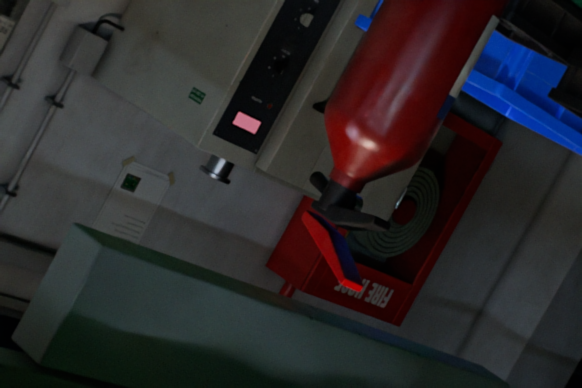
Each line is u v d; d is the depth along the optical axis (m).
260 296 1.056
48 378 0.950
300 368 1.105
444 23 1.355
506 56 1.752
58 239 4.538
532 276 6.059
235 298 1.027
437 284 5.890
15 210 4.385
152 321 0.984
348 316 5.612
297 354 1.096
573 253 5.966
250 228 5.064
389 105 1.362
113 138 4.510
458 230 5.830
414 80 1.360
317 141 4.163
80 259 0.938
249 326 1.048
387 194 4.458
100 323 0.954
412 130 1.372
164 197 4.748
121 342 0.973
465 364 1.278
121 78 4.232
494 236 6.003
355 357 1.142
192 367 1.028
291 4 3.951
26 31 4.146
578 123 1.880
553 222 6.067
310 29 4.035
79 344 0.950
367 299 5.290
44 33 4.188
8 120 4.234
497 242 6.034
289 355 1.090
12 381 0.930
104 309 0.951
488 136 5.345
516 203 6.005
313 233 1.412
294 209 5.167
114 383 0.986
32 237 4.469
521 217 6.068
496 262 6.089
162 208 4.762
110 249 0.934
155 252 1.003
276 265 5.151
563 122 1.858
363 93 1.370
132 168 4.607
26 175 4.357
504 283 6.136
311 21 4.025
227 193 4.922
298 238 5.121
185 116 4.015
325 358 1.119
